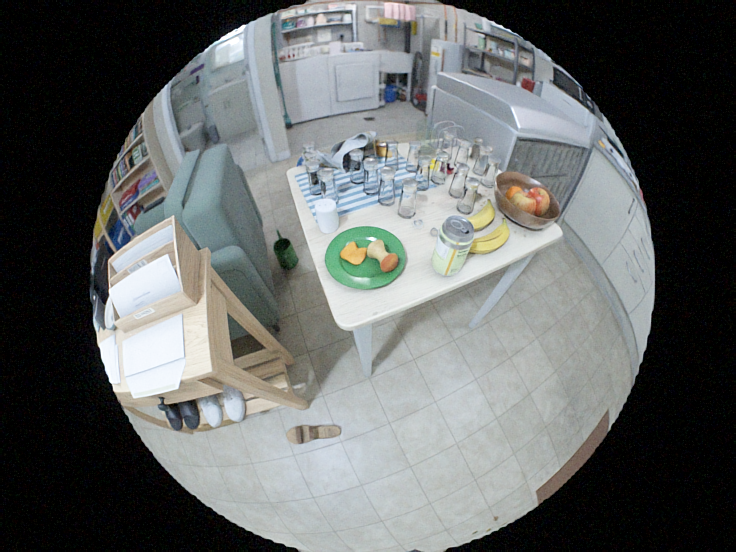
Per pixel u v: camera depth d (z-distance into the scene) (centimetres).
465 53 179.7
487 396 101.1
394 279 50.3
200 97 222.6
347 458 87.5
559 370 103.9
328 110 274.4
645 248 72.2
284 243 140.6
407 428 95.1
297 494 75.5
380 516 70.0
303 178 71.2
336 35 231.9
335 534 62.0
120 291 32.0
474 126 86.5
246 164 220.8
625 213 88.1
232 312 63.8
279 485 77.3
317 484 79.5
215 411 73.7
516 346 114.3
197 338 36.4
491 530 50.7
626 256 97.3
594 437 70.6
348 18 194.9
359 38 247.4
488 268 51.7
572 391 95.5
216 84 220.3
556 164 89.4
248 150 240.9
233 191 85.5
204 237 69.6
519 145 74.1
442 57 187.8
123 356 31.3
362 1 167.7
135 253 36.3
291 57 203.9
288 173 73.8
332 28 217.5
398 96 325.6
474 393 102.5
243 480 75.8
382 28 237.4
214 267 70.5
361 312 46.3
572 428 82.4
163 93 89.5
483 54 175.4
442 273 49.1
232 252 74.3
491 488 73.4
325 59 212.4
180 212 60.7
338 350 116.3
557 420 87.9
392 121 270.6
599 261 125.8
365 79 251.6
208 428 84.7
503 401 98.8
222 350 45.5
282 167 210.6
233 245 78.1
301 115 265.7
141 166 135.7
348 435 93.6
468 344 116.6
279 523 62.4
